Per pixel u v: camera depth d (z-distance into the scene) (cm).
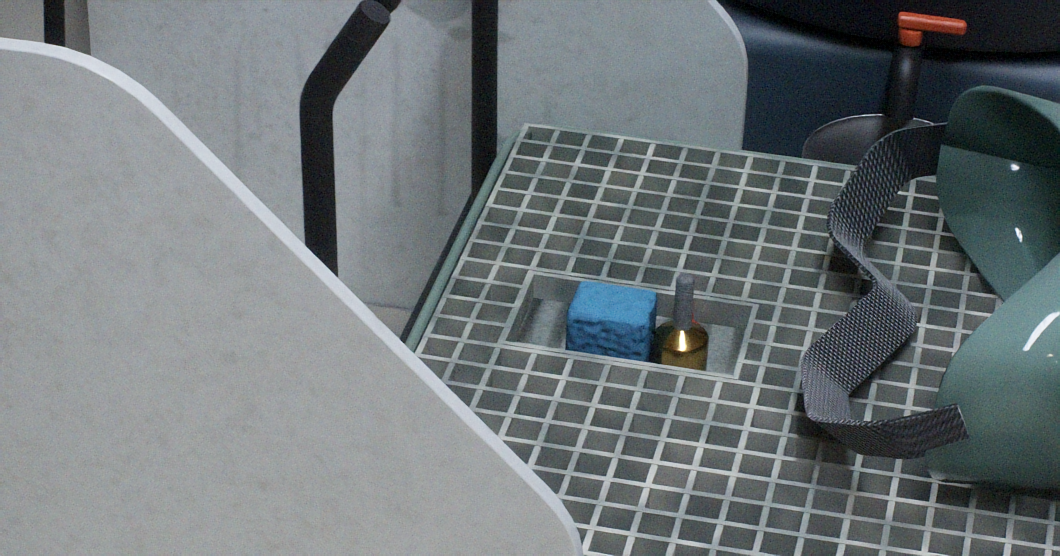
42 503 73.6
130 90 64.8
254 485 71.2
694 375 80.4
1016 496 75.3
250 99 101.4
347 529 71.2
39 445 72.3
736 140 97.1
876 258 87.8
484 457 68.6
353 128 101.0
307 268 66.5
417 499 70.0
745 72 95.4
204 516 72.3
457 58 98.0
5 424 72.2
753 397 79.5
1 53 65.0
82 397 70.9
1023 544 73.3
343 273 105.1
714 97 96.3
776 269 86.1
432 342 82.0
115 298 68.6
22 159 66.7
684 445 77.3
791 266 86.1
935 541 73.9
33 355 70.5
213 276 67.4
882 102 102.6
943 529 73.8
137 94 64.8
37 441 72.3
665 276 85.9
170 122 65.2
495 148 92.1
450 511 69.9
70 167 66.5
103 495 72.8
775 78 103.2
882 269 86.5
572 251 87.7
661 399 79.6
